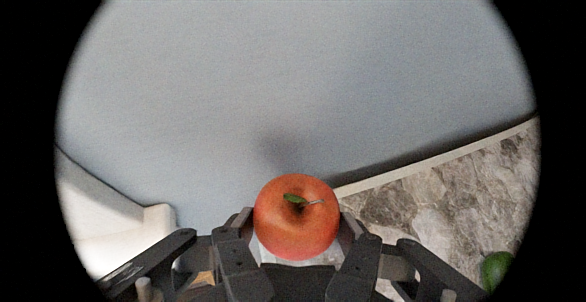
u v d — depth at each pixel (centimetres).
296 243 12.2
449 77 16.5
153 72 8.8
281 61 10.6
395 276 9.9
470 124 28.0
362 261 7.8
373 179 24.8
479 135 34.7
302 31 9.6
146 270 6.9
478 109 24.4
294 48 10.2
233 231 10.8
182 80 9.7
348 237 12.4
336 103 14.9
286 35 9.5
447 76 16.3
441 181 24.9
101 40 6.9
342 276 6.5
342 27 10.0
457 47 13.7
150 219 17.4
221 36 8.6
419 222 22.1
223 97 11.3
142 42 7.6
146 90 9.4
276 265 8.4
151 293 6.4
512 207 23.1
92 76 7.8
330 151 20.8
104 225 14.8
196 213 23.2
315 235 12.3
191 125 12.2
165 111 10.8
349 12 9.5
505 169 26.1
